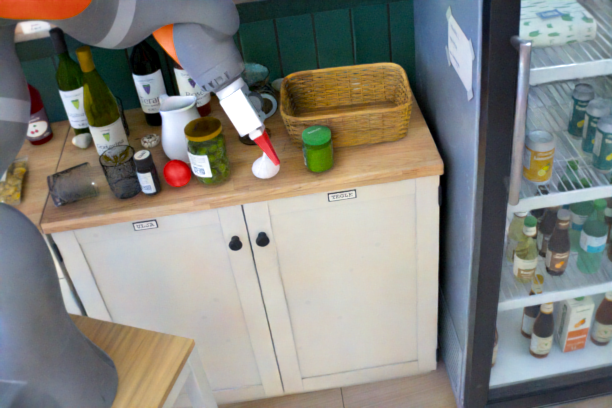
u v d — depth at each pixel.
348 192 1.576
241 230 1.615
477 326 1.623
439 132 1.704
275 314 1.799
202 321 1.797
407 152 1.577
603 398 1.980
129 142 1.739
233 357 1.897
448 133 1.606
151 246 1.624
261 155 1.629
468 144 1.433
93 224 1.533
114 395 1.233
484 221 1.420
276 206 1.583
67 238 1.576
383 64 1.705
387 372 2.001
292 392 2.119
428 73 1.723
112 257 1.632
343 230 1.655
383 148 1.599
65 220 1.520
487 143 1.300
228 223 1.598
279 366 1.931
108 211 1.527
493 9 1.132
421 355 1.969
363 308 1.829
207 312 1.778
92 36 1.123
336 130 1.581
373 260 1.726
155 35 1.305
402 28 1.823
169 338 1.337
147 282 1.693
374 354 1.952
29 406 1.106
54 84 1.810
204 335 1.831
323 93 1.740
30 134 1.746
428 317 1.871
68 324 1.148
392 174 1.536
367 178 1.536
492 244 1.463
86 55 1.508
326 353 1.927
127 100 1.866
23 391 1.092
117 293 1.706
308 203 1.587
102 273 1.660
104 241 1.600
